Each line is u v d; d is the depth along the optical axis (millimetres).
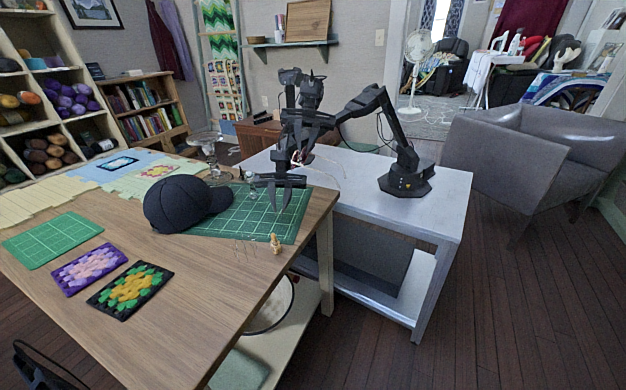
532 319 1185
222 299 521
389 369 1039
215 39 2613
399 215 831
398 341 1131
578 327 1143
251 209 790
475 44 5420
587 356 1043
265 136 2449
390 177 961
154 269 601
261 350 929
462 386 977
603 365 1013
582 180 1428
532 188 1324
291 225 712
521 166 1346
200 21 2679
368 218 881
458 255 1543
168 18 2620
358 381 1009
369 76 2191
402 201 899
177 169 1056
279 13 2258
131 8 2375
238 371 855
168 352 437
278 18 2209
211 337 455
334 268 1304
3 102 1594
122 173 1050
